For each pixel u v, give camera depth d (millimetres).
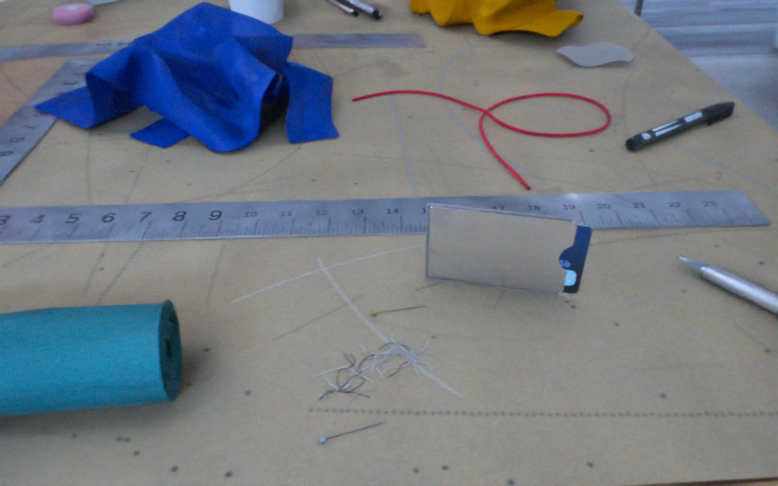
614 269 409
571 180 497
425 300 389
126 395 304
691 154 527
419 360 350
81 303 392
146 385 303
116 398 305
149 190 496
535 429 312
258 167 521
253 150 545
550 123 576
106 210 470
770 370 340
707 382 334
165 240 443
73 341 302
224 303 389
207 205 473
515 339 361
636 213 456
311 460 300
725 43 3297
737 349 352
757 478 290
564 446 304
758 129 560
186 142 558
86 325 308
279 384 338
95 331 307
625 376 338
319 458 301
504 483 289
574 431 311
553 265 377
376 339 363
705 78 652
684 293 390
